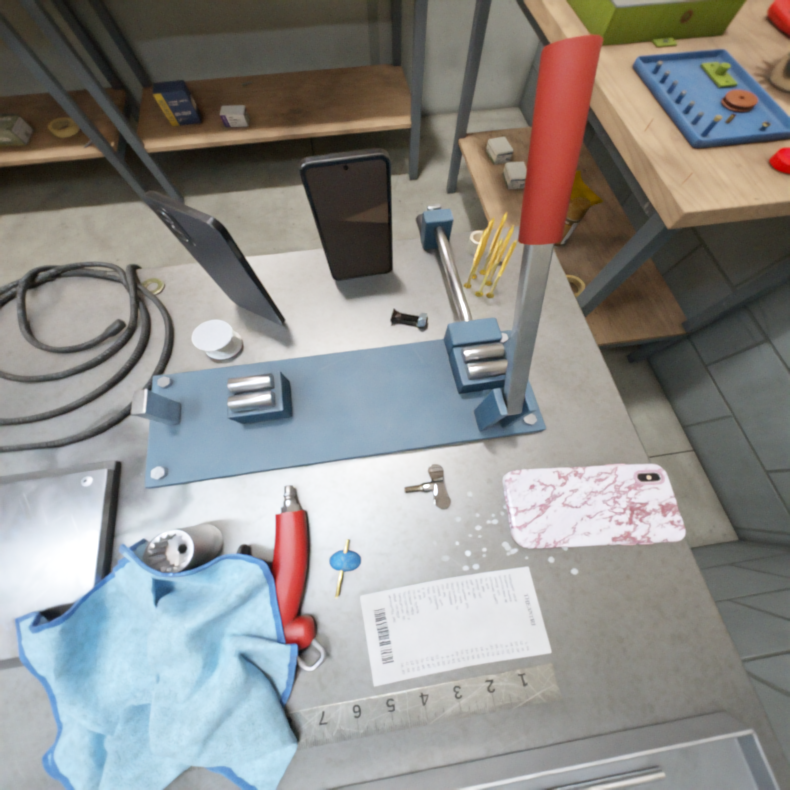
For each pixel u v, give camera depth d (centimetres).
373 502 30.0
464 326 31.3
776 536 100.8
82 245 157.2
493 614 26.9
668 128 54.6
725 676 25.6
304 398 32.3
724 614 65.3
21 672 25.6
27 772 23.5
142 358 35.1
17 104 150.9
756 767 22.9
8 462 31.2
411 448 30.6
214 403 32.1
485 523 29.4
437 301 37.8
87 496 28.7
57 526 27.8
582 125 14.1
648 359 135.9
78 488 28.9
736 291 92.2
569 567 28.2
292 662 23.9
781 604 65.8
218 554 28.5
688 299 114.6
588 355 35.3
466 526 29.3
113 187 170.9
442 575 28.0
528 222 16.7
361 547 28.7
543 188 15.5
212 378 33.0
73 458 31.4
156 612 23.4
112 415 32.9
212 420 31.5
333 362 33.7
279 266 39.5
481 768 23.0
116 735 21.3
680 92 57.6
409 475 30.9
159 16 139.5
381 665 25.7
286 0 140.4
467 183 172.3
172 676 22.4
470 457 31.5
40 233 159.8
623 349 138.0
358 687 25.3
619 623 26.8
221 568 26.0
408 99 152.7
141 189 156.4
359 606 27.2
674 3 58.7
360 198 28.7
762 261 91.8
